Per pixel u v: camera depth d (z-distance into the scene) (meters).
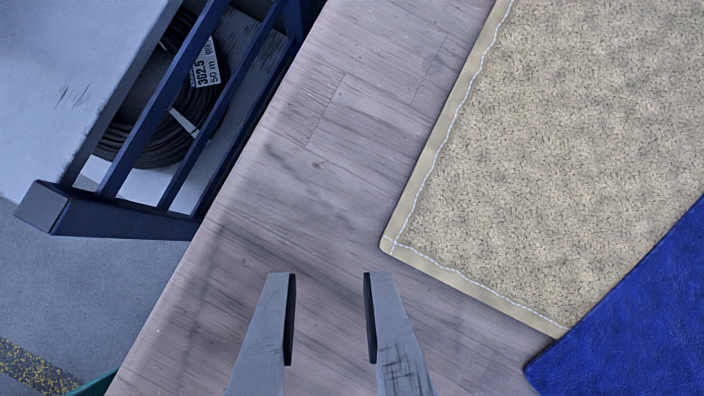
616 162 0.273
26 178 0.496
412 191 0.266
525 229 0.267
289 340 0.149
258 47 0.786
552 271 0.266
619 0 0.281
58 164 0.499
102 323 1.122
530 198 0.269
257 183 0.267
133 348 0.257
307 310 0.262
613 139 0.274
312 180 0.269
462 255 0.264
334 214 0.267
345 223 0.267
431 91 0.276
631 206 0.271
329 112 0.272
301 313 0.262
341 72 0.275
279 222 0.266
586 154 0.273
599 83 0.276
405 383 0.132
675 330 0.263
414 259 0.263
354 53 0.276
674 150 0.275
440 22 0.280
